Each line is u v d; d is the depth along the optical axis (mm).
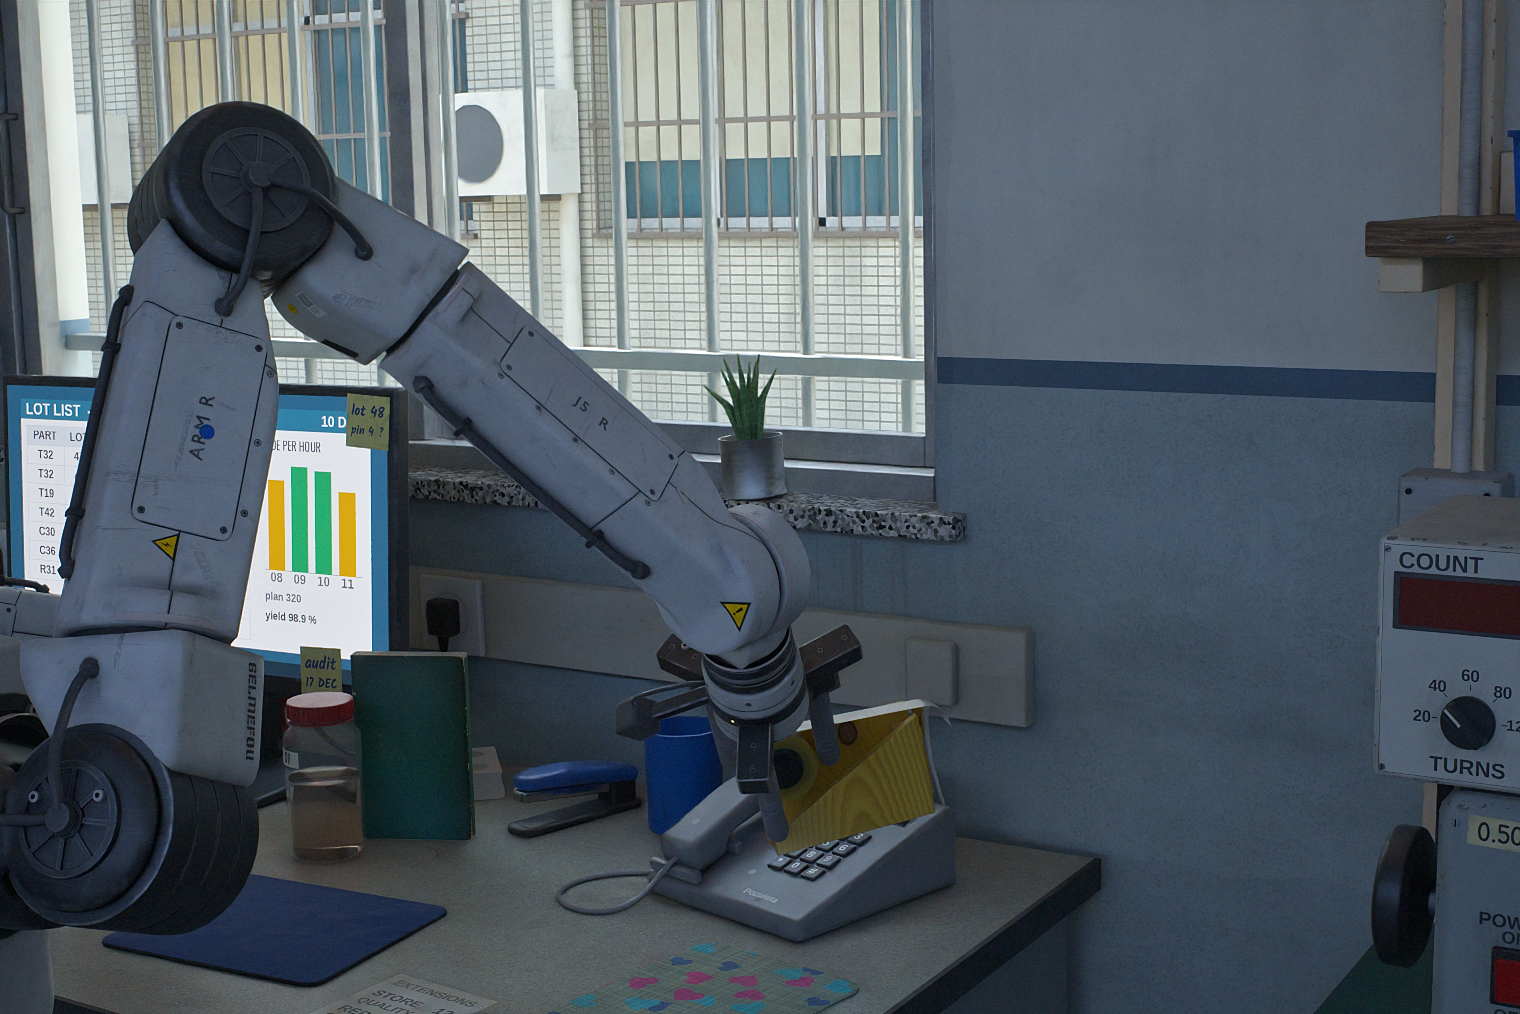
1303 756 1812
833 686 1483
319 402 2049
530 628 2220
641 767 2196
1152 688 1878
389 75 2319
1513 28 1633
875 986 1605
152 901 1080
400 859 1932
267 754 2237
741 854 1818
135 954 1701
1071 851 1945
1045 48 1842
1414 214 1695
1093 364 1862
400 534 2023
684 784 1969
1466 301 1603
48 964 1197
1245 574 1816
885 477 2048
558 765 2022
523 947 1703
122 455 1134
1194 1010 1902
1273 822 1836
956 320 1927
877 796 1562
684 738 1961
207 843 1101
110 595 1112
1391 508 1740
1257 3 1737
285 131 1213
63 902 1071
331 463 2048
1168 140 1795
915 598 1993
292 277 1229
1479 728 1214
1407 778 1249
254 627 2111
